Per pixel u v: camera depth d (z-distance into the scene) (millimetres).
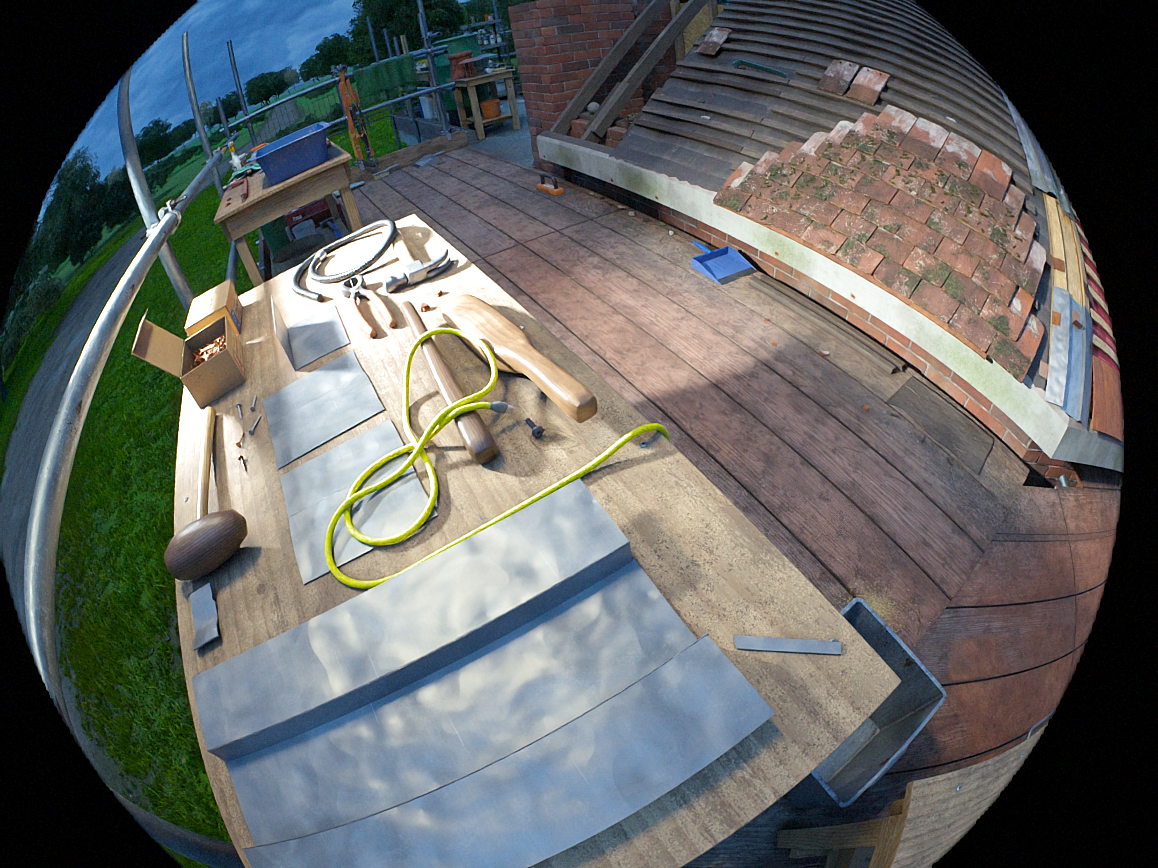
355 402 665
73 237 26568
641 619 415
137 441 6202
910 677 766
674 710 334
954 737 802
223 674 381
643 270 2349
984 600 1028
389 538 497
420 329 664
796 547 1287
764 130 1948
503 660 405
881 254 1462
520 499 522
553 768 315
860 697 331
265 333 860
